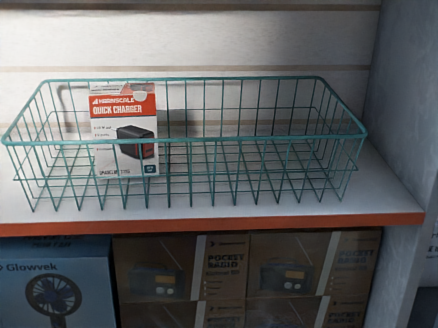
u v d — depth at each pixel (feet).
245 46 2.684
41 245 2.620
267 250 2.639
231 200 2.240
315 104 2.882
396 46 2.450
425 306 3.278
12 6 2.497
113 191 2.291
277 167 2.524
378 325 2.754
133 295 2.725
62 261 2.542
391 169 2.529
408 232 2.359
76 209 2.154
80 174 2.425
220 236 2.570
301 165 2.532
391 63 2.513
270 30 2.651
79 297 2.668
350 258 2.708
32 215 2.107
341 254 2.690
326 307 2.877
